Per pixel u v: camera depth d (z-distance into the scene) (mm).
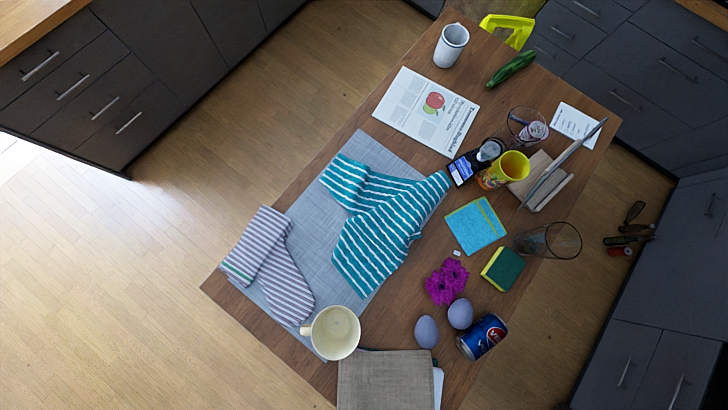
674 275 1499
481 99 846
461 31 799
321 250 707
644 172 2010
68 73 1172
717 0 1209
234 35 1738
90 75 1241
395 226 697
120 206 1724
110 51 1246
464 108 829
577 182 799
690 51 1375
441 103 828
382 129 801
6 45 954
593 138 831
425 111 818
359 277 693
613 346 1528
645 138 1836
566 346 1691
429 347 626
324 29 2133
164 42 1415
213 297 667
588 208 1916
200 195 1771
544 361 1663
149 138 1702
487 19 1065
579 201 1924
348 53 2095
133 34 1278
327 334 648
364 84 2040
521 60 839
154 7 1279
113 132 1493
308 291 675
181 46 1502
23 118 1143
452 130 809
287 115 1942
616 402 1343
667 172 1986
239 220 1749
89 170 1765
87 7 1105
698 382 1143
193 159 1825
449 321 658
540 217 767
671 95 1564
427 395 630
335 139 784
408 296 695
